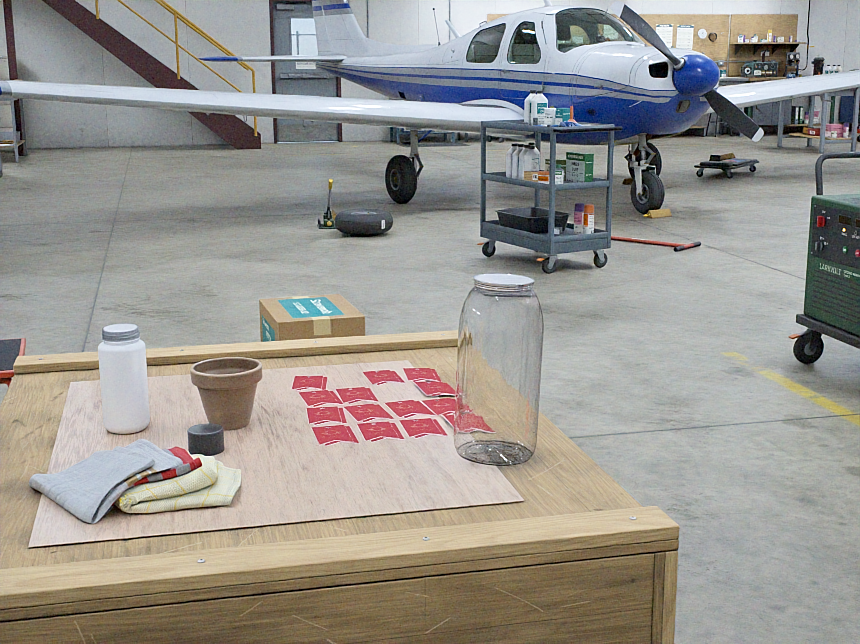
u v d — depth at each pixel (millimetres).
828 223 4803
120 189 11775
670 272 7162
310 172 13356
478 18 17986
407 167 10304
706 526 3325
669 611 1460
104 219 9626
